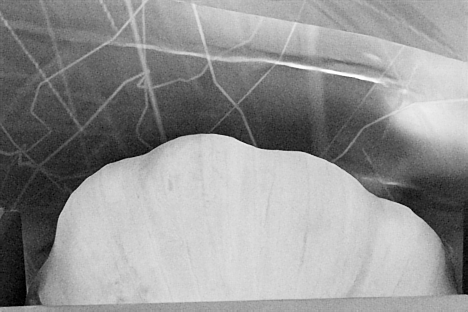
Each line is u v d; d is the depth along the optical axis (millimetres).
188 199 126
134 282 124
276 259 122
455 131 158
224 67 155
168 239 124
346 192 130
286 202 126
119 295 125
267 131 157
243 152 133
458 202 160
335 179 131
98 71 155
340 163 158
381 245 129
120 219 130
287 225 124
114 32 154
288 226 124
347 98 156
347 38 155
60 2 153
